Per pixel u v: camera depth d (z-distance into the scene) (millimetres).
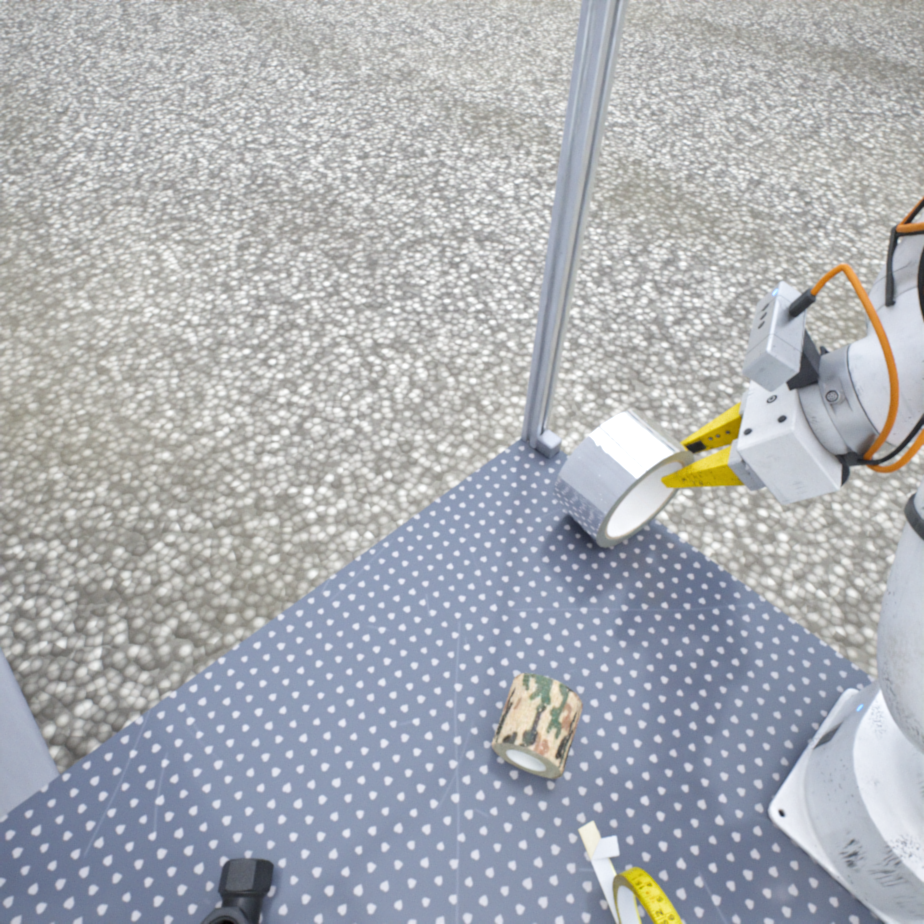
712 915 393
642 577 548
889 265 408
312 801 430
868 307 373
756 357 403
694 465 513
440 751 452
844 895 401
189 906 391
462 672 490
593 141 417
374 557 556
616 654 502
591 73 380
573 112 403
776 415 441
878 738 391
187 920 386
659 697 480
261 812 425
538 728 415
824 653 506
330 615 519
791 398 442
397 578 542
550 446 621
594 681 488
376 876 403
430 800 432
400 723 464
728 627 519
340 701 474
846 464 448
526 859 410
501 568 551
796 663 500
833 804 396
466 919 389
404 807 429
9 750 1028
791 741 461
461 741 457
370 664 493
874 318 368
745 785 442
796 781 439
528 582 542
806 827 421
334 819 423
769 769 449
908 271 397
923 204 383
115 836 414
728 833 422
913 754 364
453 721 466
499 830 421
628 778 443
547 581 543
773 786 442
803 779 439
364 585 537
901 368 385
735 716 472
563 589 539
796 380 435
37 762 1108
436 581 541
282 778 439
